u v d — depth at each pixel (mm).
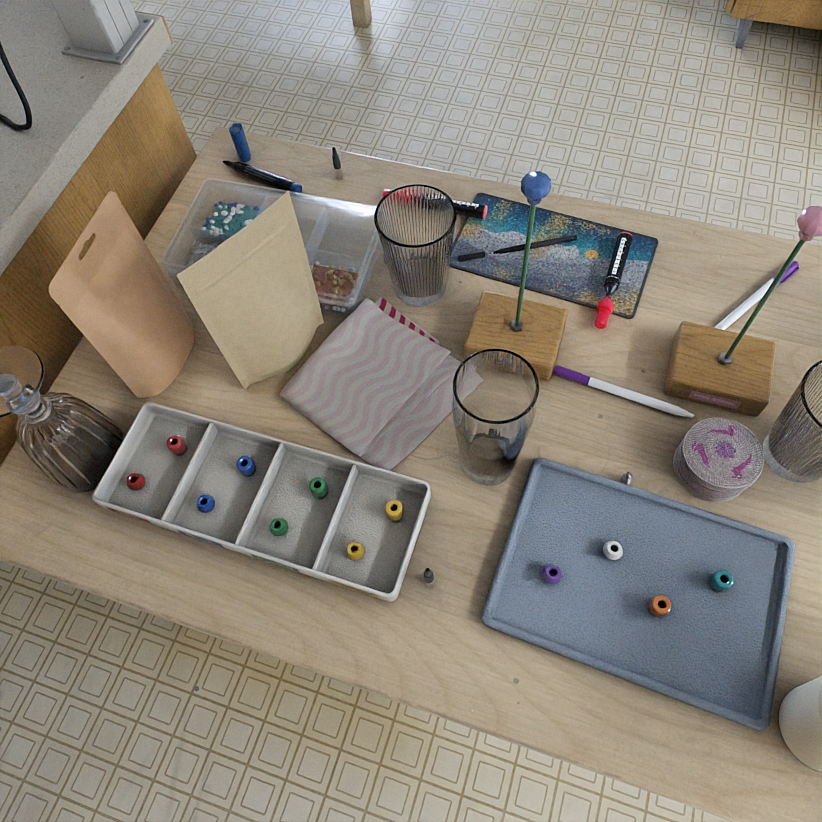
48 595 1446
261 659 1363
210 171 955
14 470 759
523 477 723
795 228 1780
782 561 661
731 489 668
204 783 1269
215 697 1336
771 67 2062
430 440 748
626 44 2146
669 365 762
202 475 739
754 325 792
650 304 813
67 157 771
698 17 2186
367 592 658
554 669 635
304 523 708
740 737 601
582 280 832
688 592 655
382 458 737
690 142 1940
